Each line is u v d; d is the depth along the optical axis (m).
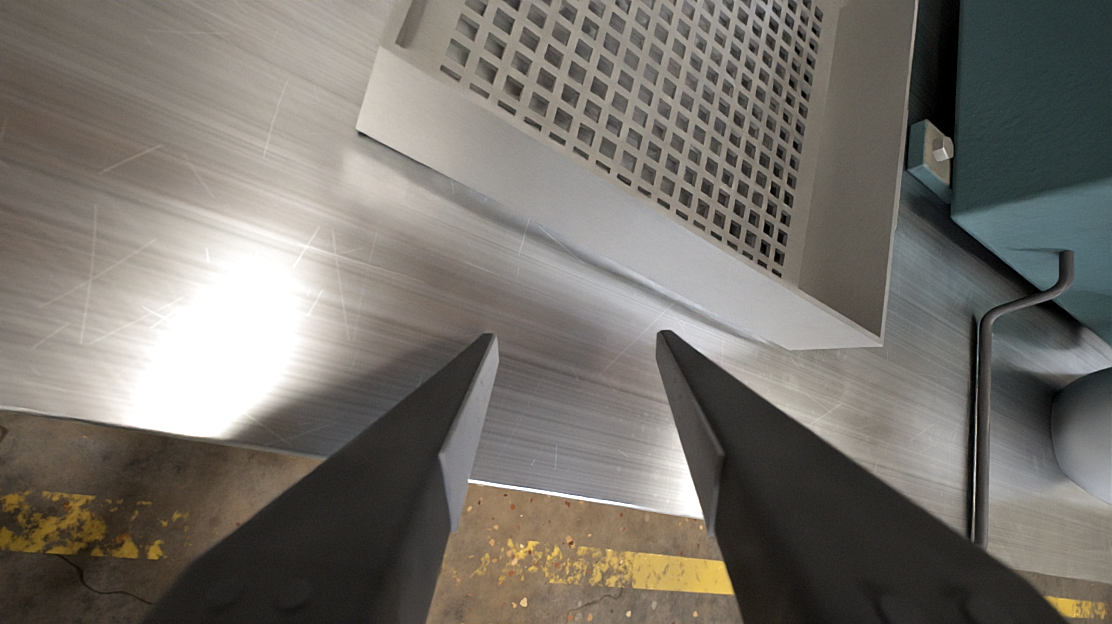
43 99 0.129
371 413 0.162
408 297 0.171
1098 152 0.292
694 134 0.249
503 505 0.986
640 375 0.219
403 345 0.169
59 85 0.131
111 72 0.136
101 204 0.133
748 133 0.271
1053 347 0.466
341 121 0.165
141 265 0.136
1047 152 0.314
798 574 0.064
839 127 0.276
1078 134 0.303
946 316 0.366
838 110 0.281
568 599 1.040
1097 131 0.295
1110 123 0.291
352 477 0.087
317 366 0.155
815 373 0.282
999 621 0.055
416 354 0.171
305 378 0.153
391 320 0.168
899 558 0.065
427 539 0.087
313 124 0.161
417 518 0.082
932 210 0.370
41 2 0.130
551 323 0.198
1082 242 0.343
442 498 0.097
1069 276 0.351
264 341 0.149
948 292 0.371
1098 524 0.483
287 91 0.158
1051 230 0.338
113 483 0.701
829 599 0.060
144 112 0.139
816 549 0.067
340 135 0.165
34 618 0.651
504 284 0.190
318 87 0.162
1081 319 0.458
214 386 0.141
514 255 0.193
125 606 0.696
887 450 0.312
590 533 1.081
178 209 0.141
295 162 0.157
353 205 0.165
